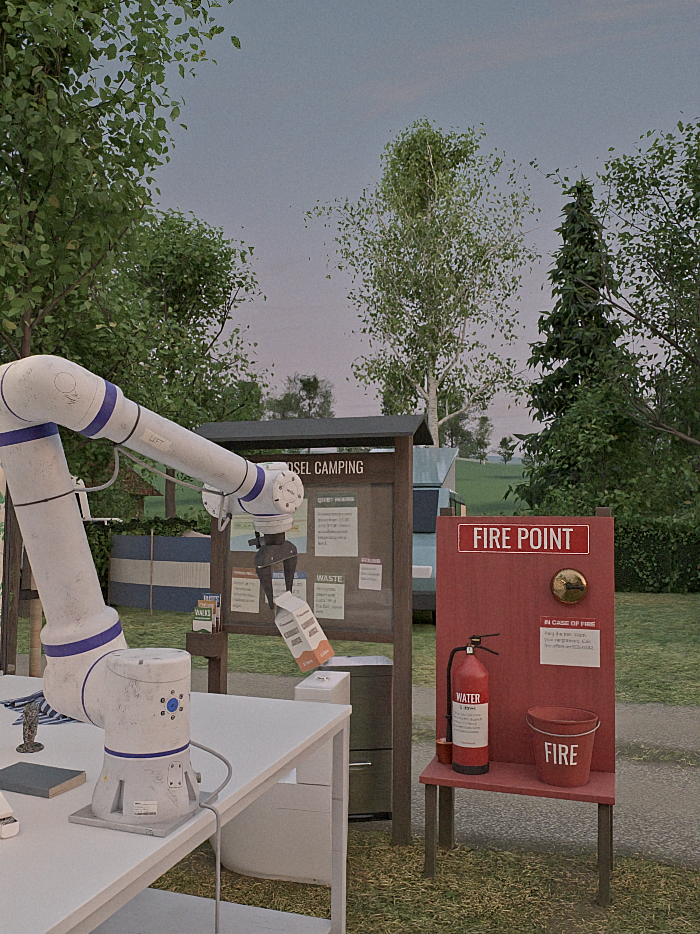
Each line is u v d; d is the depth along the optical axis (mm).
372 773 3663
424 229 19692
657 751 4780
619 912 2779
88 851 1261
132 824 1348
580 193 25289
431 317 20018
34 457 1455
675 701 6122
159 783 1380
